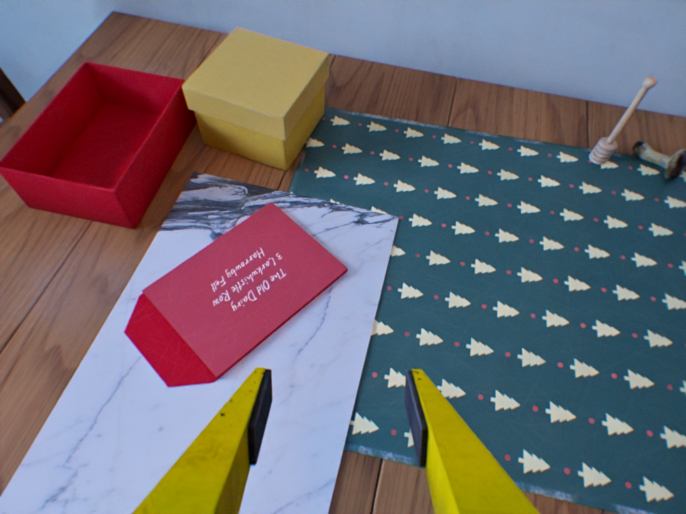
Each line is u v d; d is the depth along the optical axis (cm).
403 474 37.3
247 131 51.3
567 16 57.1
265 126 49.0
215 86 49.3
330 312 44.5
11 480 36.1
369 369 41.8
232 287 44.9
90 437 37.9
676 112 63.4
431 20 61.4
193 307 43.7
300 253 47.3
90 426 38.4
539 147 57.6
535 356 43.0
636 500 36.9
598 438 39.3
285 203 51.4
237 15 67.9
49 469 36.6
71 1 73.3
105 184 51.8
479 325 44.5
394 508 36.1
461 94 62.6
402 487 36.8
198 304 43.8
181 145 55.2
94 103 56.8
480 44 62.4
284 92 49.1
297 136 53.5
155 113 58.1
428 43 64.0
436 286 46.6
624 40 57.7
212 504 9.7
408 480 37.1
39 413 39.0
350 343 42.9
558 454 38.5
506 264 48.3
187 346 42.1
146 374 40.8
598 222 51.6
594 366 42.7
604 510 36.6
